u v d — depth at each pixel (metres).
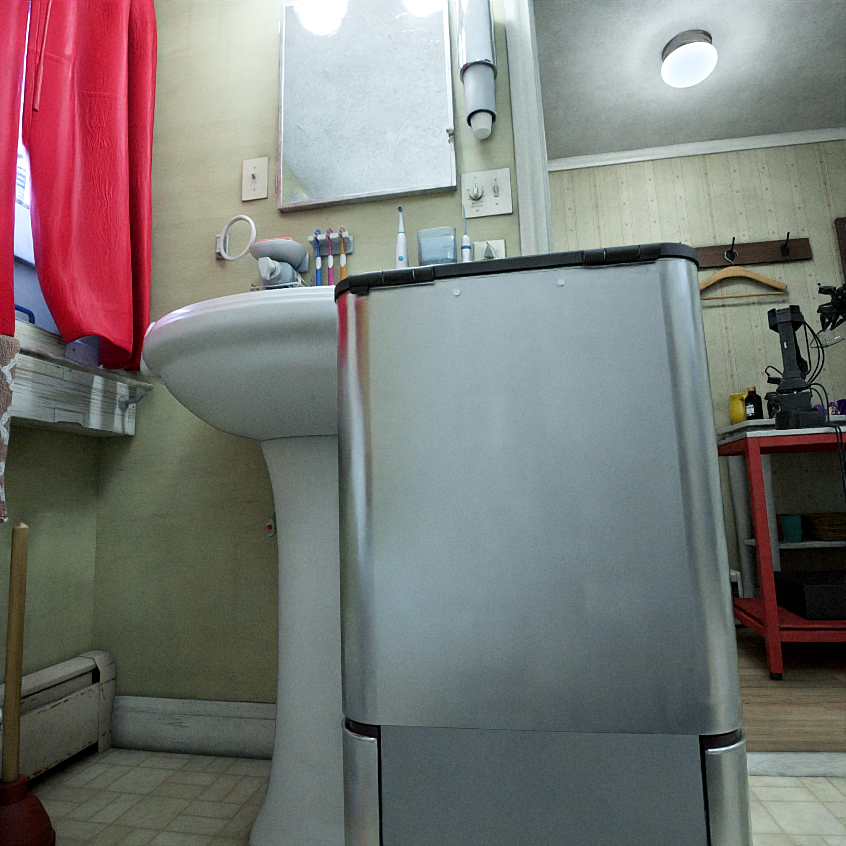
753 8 1.850
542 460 0.406
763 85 2.224
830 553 2.282
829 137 2.505
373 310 0.447
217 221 1.390
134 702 1.244
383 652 0.408
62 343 1.136
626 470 0.394
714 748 0.361
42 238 1.070
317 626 0.846
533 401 0.413
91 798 1.013
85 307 1.103
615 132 2.520
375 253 1.299
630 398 0.401
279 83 1.384
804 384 1.791
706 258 2.525
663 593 0.379
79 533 1.277
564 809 0.371
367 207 1.320
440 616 0.404
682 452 0.389
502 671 0.391
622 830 0.362
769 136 2.542
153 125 1.456
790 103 2.332
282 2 1.452
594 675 0.379
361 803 0.398
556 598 0.391
